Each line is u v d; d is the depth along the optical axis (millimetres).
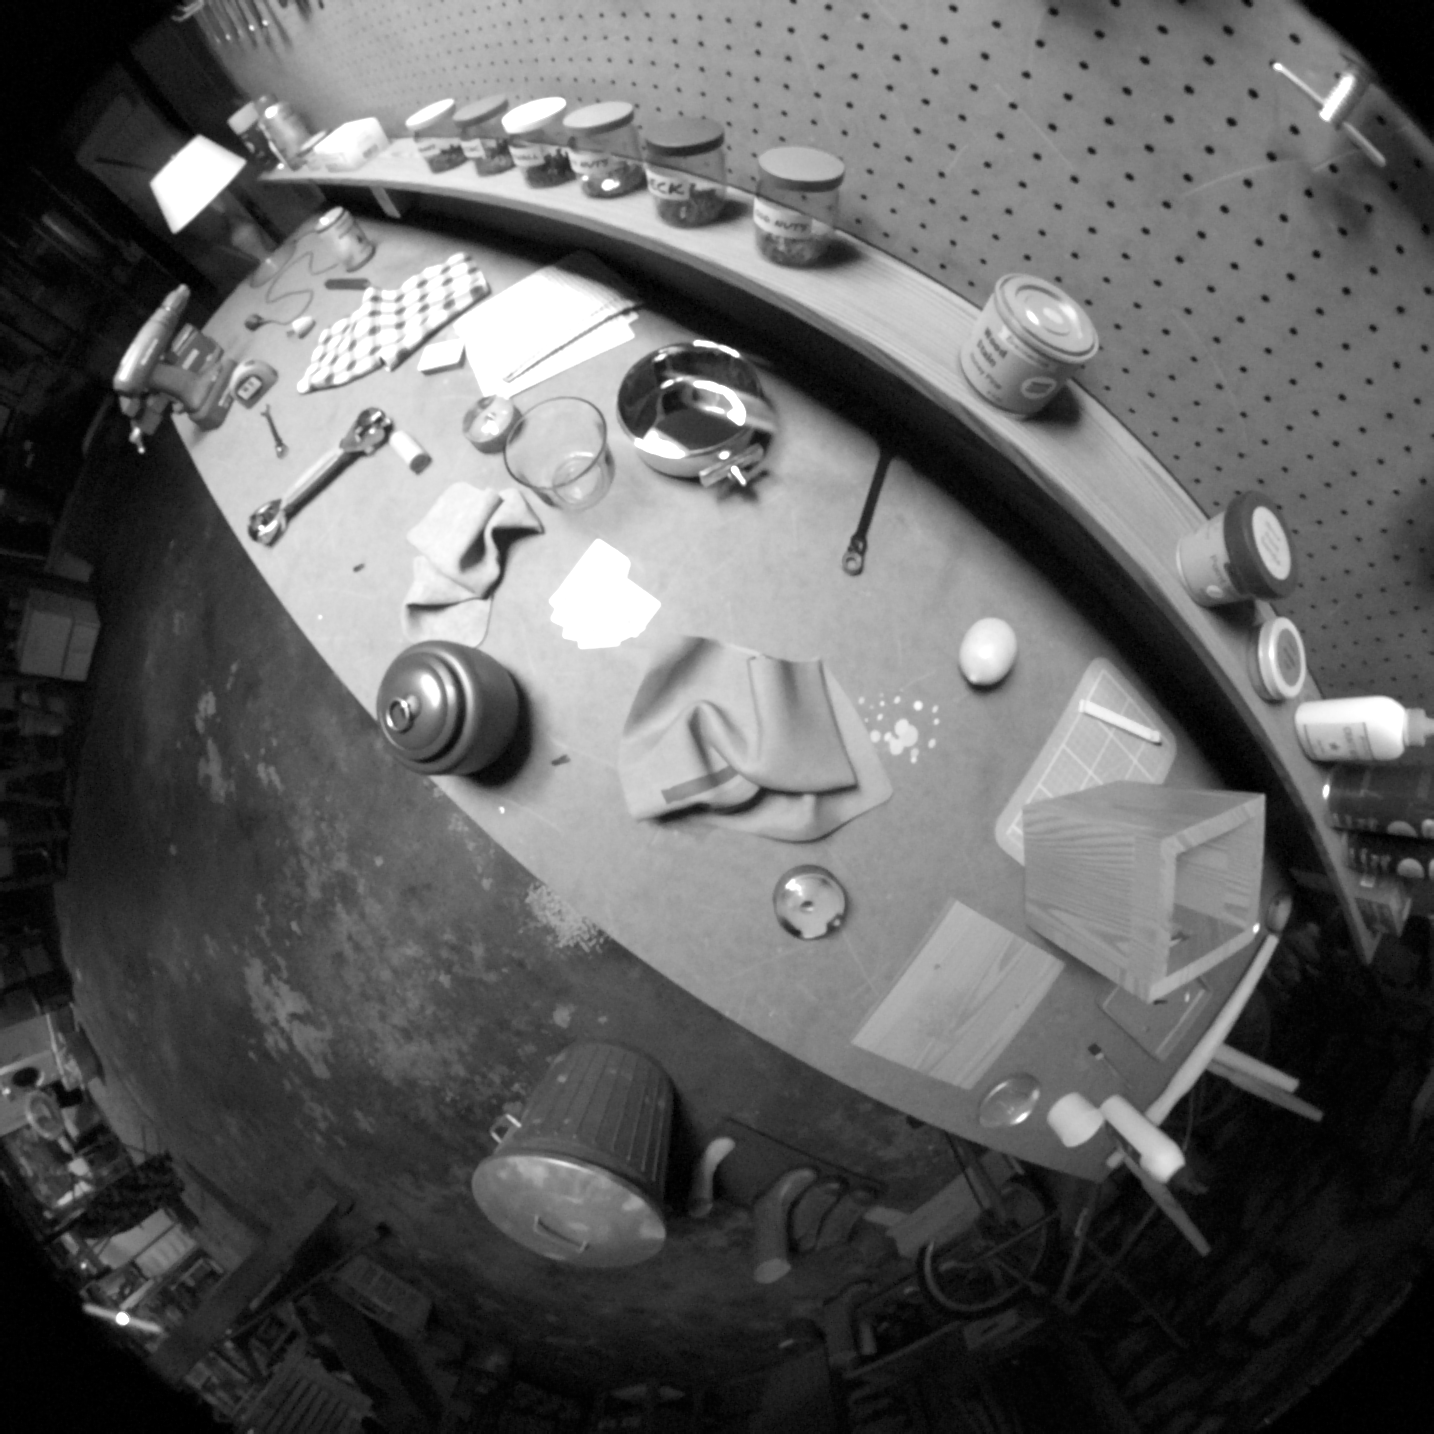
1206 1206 461
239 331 503
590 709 466
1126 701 466
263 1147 1214
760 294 303
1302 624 256
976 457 451
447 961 1317
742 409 483
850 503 479
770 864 459
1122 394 262
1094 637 474
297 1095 1257
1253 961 435
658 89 208
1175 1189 254
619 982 1321
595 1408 904
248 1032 1270
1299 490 188
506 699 413
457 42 151
